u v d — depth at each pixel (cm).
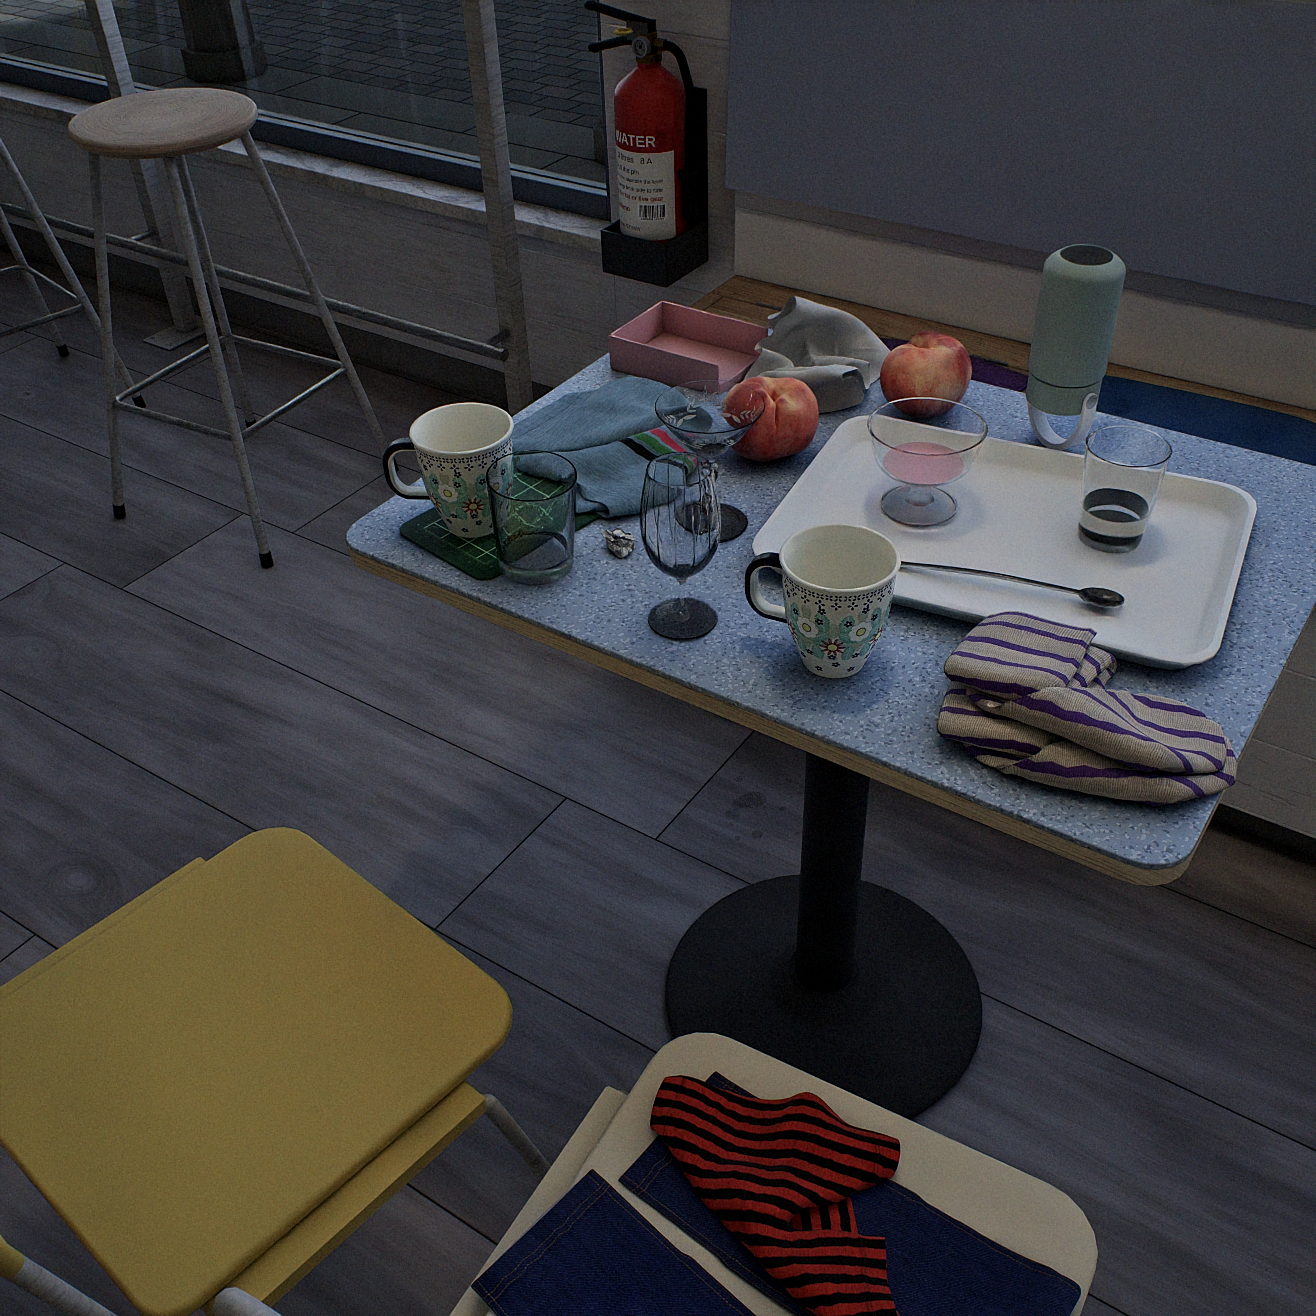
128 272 357.8
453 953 124.1
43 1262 151.2
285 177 303.6
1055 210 202.2
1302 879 188.9
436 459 119.4
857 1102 110.9
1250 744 182.8
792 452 134.1
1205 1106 161.9
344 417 301.1
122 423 301.8
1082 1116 161.3
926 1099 162.0
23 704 226.7
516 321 270.6
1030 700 98.2
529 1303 98.6
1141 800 96.5
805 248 233.4
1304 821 184.7
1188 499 127.5
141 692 228.2
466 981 121.6
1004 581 118.6
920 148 209.2
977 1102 163.1
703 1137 106.8
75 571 256.9
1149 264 198.4
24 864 198.3
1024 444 133.1
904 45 202.9
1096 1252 100.8
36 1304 147.5
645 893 190.3
